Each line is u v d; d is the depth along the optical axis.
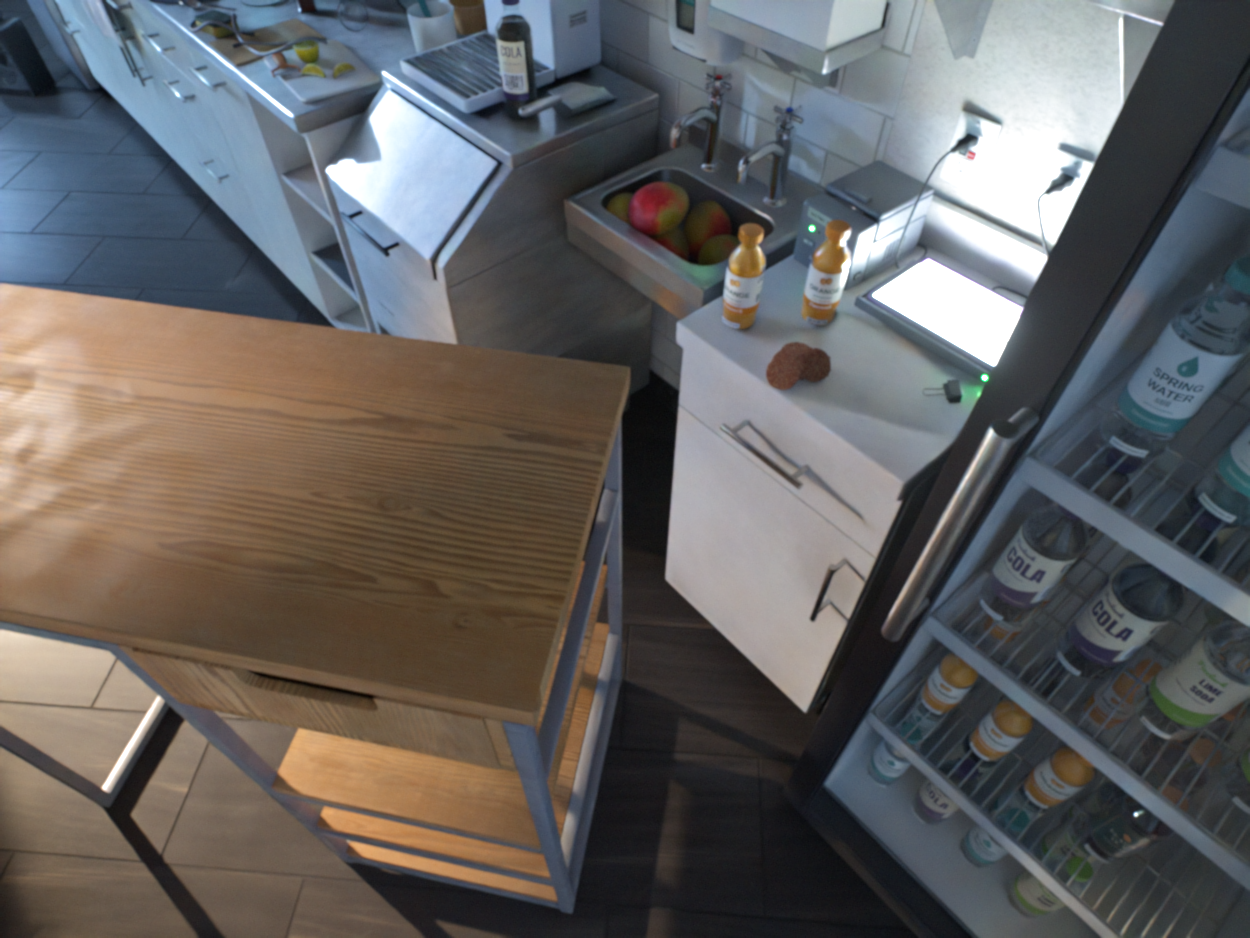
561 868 1.234
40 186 3.225
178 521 0.891
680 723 1.743
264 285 2.783
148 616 0.813
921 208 1.266
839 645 1.427
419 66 1.648
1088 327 0.573
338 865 1.561
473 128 1.555
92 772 1.683
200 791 1.656
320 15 2.061
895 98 1.297
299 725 0.915
